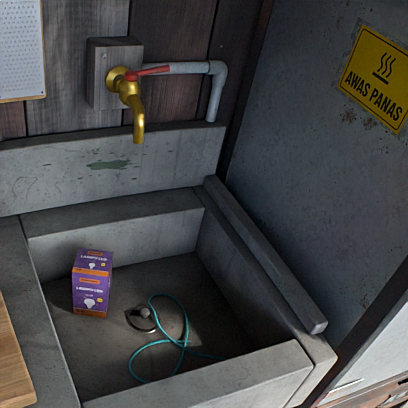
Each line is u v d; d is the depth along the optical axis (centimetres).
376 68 58.5
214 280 106.7
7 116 78.1
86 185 92.8
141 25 73.3
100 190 95.3
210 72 83.2
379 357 84.7
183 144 93.3
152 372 90.0
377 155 63.5
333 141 70.9
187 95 88.6
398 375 103.5
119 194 98.2
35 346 73.8
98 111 84.3
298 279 90.4
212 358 93.6
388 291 68.5
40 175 86.4
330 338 85.6
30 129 82.0
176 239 105.9
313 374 81.3
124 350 92.3
